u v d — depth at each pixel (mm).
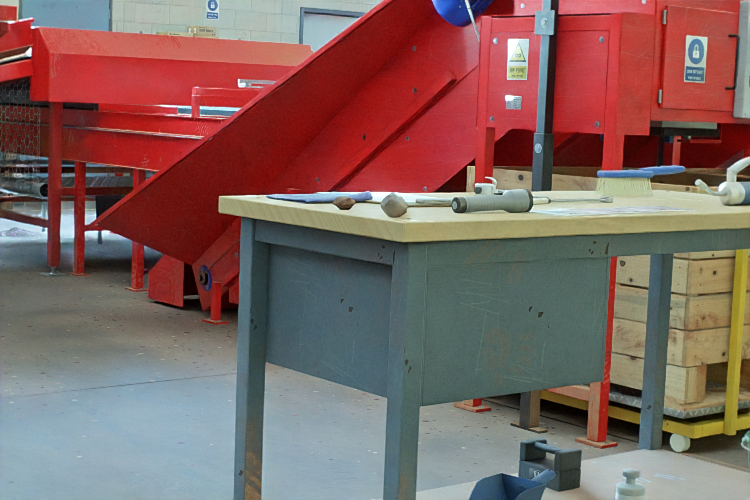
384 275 2605
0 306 7091
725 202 3228
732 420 4583
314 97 6030
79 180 8348
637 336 4628
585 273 2788
